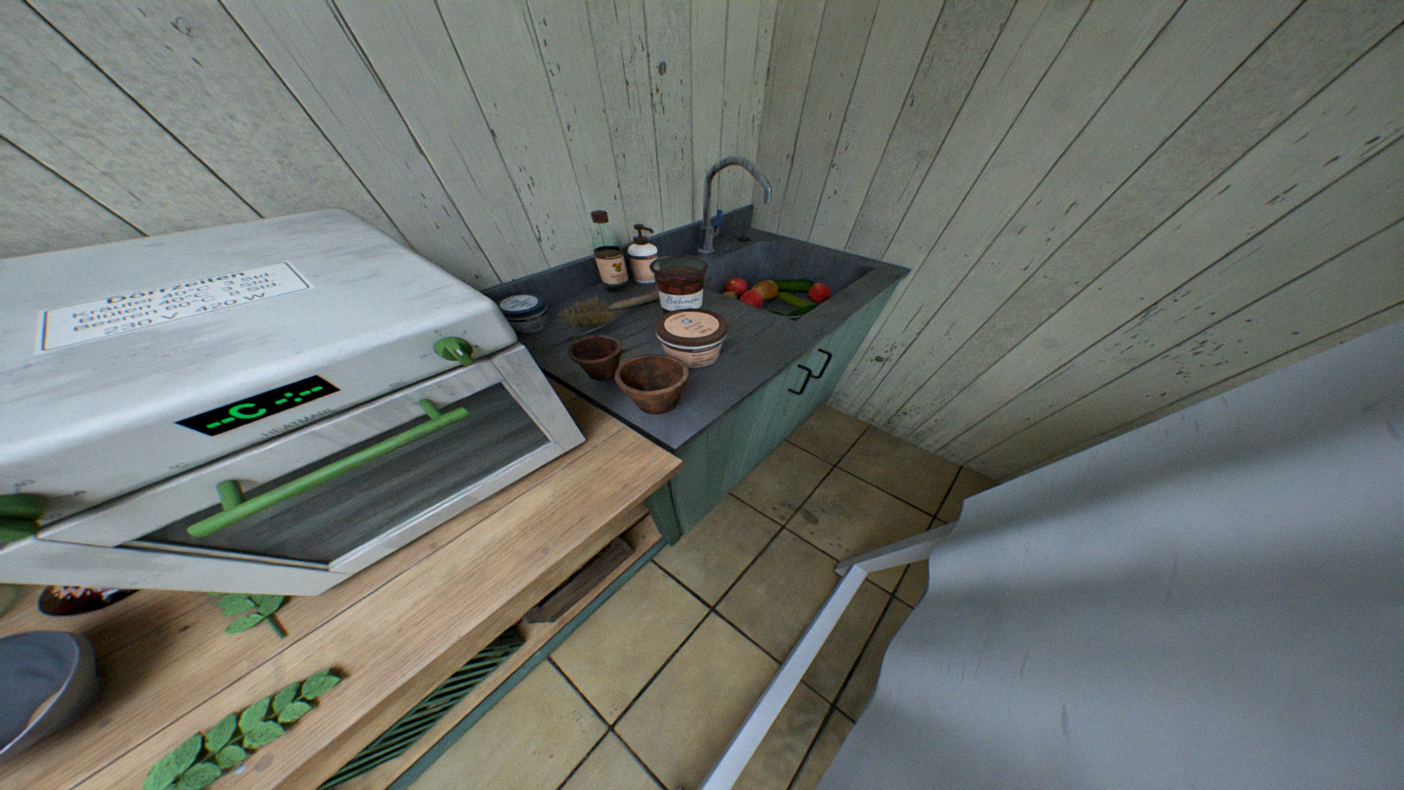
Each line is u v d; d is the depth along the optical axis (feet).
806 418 5.124
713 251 3.615
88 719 1.042
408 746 2.485
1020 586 1.164
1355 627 0.503
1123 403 3.189
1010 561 1.275
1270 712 0.505
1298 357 2.380
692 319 2.161
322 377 0.818
